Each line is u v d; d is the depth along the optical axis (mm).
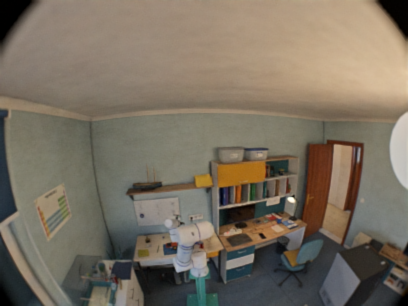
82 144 1714
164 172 2340
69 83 662
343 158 3906
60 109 1102
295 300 1627
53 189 1042
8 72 251
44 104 833
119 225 2287
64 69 491
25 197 659
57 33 250
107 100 1248
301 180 3046
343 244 2448
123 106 1625
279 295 1801
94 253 1605
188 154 2385
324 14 250
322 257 2353
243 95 1486
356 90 816
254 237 2281
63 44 319
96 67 590
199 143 2398
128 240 2361
